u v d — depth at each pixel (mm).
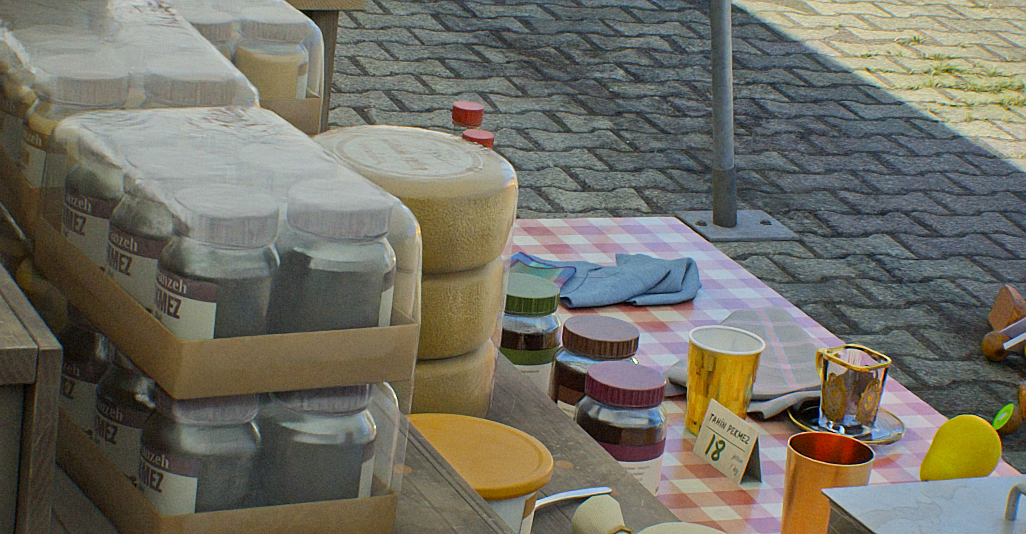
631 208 6329
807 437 2757
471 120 3197
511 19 7747
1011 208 6652
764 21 8057
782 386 3172
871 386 3062
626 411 2790
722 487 2919
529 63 7365
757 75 7500
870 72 7674
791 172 6726
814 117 7195
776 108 7226
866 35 8046
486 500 2138
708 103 7192
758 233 6230
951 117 7339
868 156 6915
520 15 7804
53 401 1652
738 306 3437
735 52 7694
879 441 3046
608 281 3417
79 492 1866
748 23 8019
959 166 6928
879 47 7931
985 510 2289
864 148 6979
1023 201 6716
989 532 2249
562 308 3359
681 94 7239
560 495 2352
